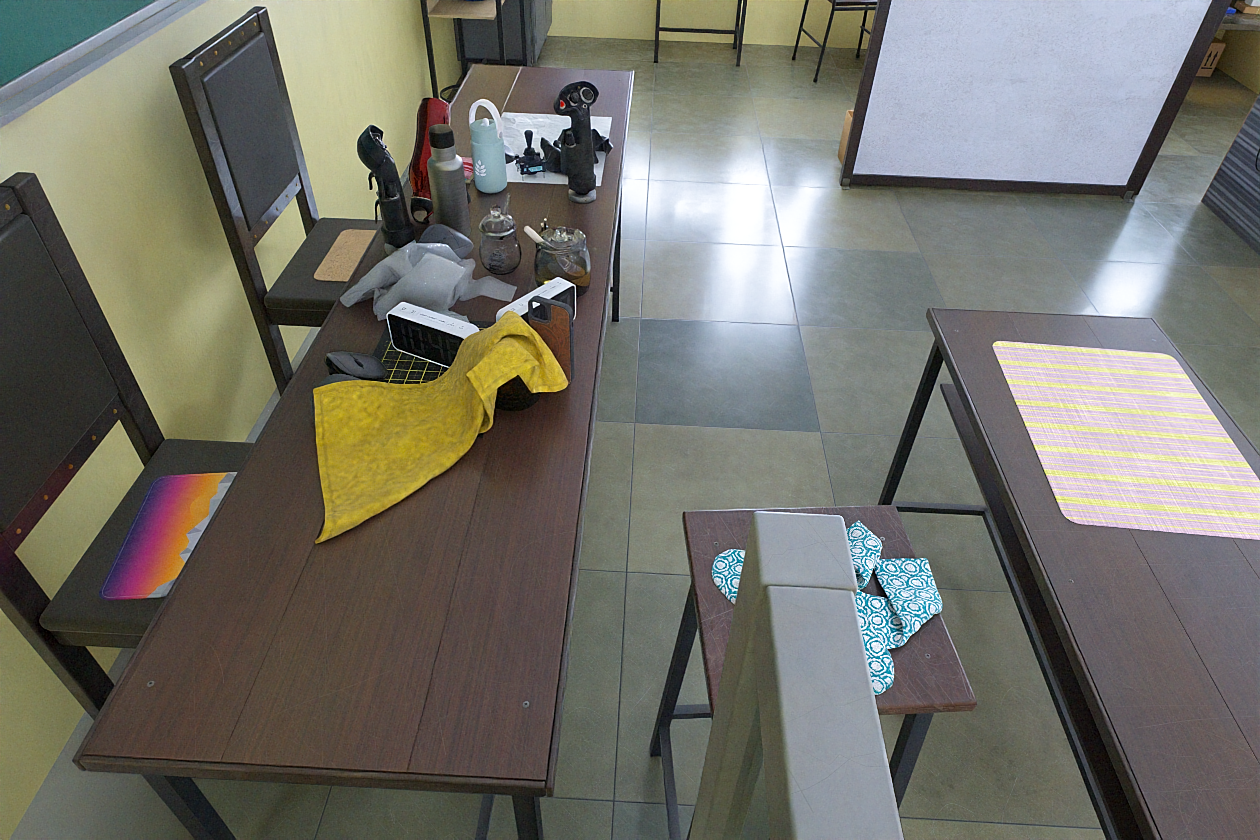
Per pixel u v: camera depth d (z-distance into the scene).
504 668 0.917
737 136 4.373
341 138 3.126
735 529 1.214
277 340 2.337
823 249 3.467
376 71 3.480
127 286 1.881
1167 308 3.186
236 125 2.041
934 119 3.724
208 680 0.896
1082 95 3.624
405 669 0.913
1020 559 1.481
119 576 1.502
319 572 1.011
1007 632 2.028
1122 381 1.594
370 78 3.411
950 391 1.848
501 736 0.856
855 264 3.379
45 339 1.425
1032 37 3.473
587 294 1.509
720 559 1.158
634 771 1.736
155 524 1.599
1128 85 3.587
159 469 1.716
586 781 1.717
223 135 1.982
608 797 1.693
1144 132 3.721
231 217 2.050
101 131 1.766
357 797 1.680
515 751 0.844
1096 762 1.194
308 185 2.497
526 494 1.121
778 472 2.436
